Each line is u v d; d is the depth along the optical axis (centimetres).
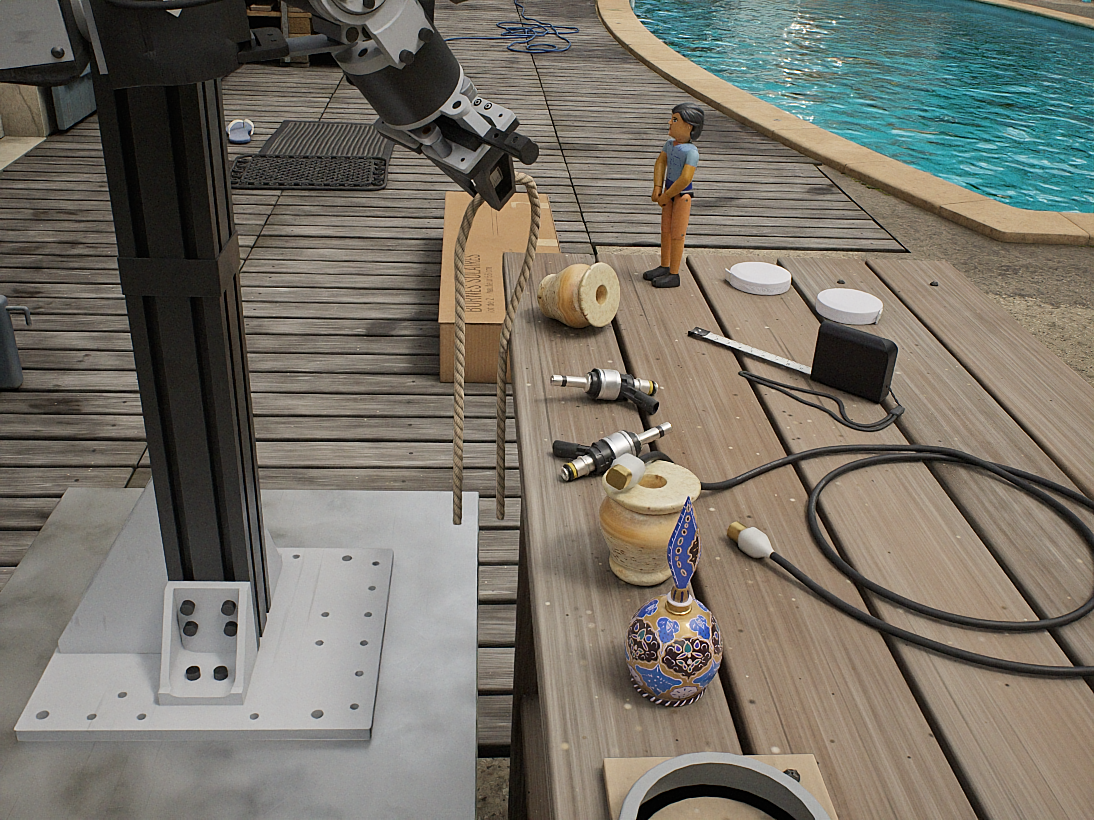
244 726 75.1
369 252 299.0
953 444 66.3
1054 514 59.5
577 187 366.7
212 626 79.3
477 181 64.8
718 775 39.9
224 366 70.1
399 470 196.2
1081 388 74.5
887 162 406.6
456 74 59.9
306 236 309.8
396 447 203.5
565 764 41.6
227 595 78.0
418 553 96.0
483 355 226.3
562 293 77.0
